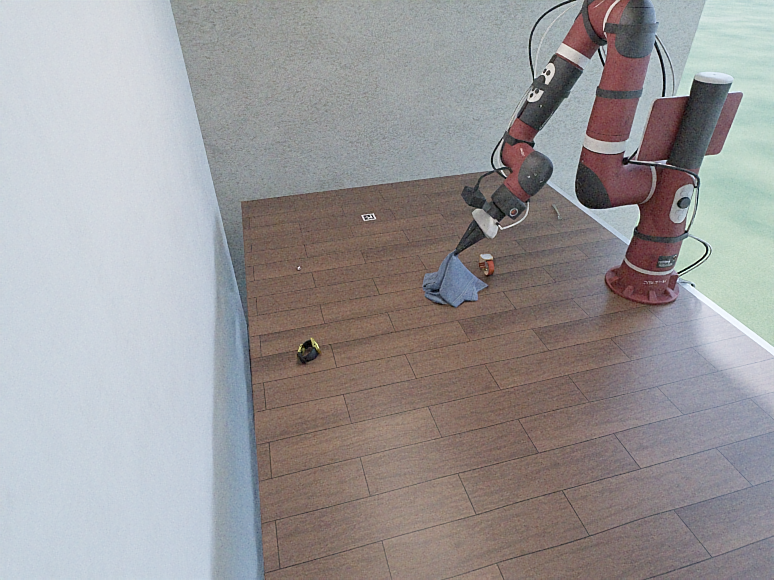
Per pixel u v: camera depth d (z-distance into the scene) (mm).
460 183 2160
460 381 1202
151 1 1340
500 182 2163
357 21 1975
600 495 954
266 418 1117
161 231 955
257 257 1681
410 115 2253
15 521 336
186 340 1009
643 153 1268
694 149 1232
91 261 560
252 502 1596
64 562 389
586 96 2447
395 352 1289
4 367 355
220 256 1949
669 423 1092
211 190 2054
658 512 925
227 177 2182
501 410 1127
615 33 1126
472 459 1023
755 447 1038
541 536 891
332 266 1629
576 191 1378
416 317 1406
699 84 1163
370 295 1495
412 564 854
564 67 1292
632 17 1101
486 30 2134
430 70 2164
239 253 2407
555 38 2238
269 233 1817
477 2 2059
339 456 1033
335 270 1610
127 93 877
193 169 1596
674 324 1366
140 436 622
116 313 614
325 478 992
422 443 1057
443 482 981
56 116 533
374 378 1214
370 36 2019
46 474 386
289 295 1500
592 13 1210
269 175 2229
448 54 2146
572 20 2213
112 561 476
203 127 2039
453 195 2062
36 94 492
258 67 1969
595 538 886
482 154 2469
